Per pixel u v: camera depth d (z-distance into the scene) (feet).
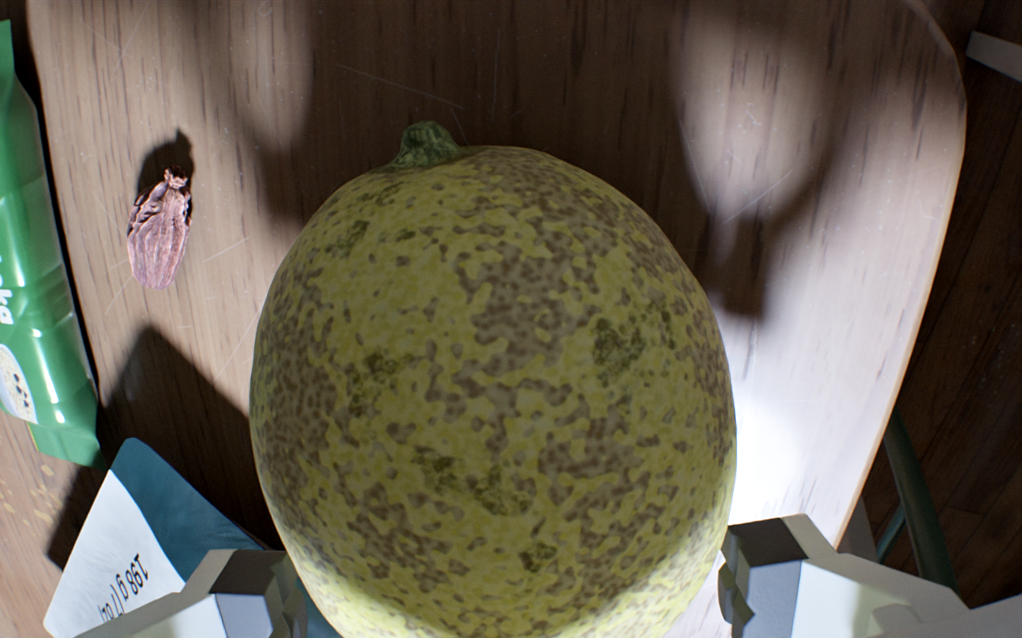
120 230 0.519
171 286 0.533
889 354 0.435
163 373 0.579
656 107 0.398
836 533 0.511
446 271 0.269
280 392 0.290
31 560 0.818
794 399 0.466
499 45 0.400
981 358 2.597
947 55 0.341
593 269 0.276
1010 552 3.008
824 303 0.430
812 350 0.447
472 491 0.260
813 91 0.372
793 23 0.357
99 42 0.446
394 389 0.264
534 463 0.261
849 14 0.346
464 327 0.262
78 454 0.618
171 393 0.588
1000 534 2.972
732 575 0.378
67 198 0.517
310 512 0.289
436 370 0.261
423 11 0.399
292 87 0.437
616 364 0.270
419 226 0.282
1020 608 0.212
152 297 0.543
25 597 0.887
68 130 0.487
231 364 0.556
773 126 0.387
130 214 0.468
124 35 0.440
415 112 0.430
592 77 0.398
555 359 0.264
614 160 0.419
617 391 0.270
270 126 0.453
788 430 0.478
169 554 0.533
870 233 0.402
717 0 0.361
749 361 0.460
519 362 0.261
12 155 0.451
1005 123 2.151
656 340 0.279
